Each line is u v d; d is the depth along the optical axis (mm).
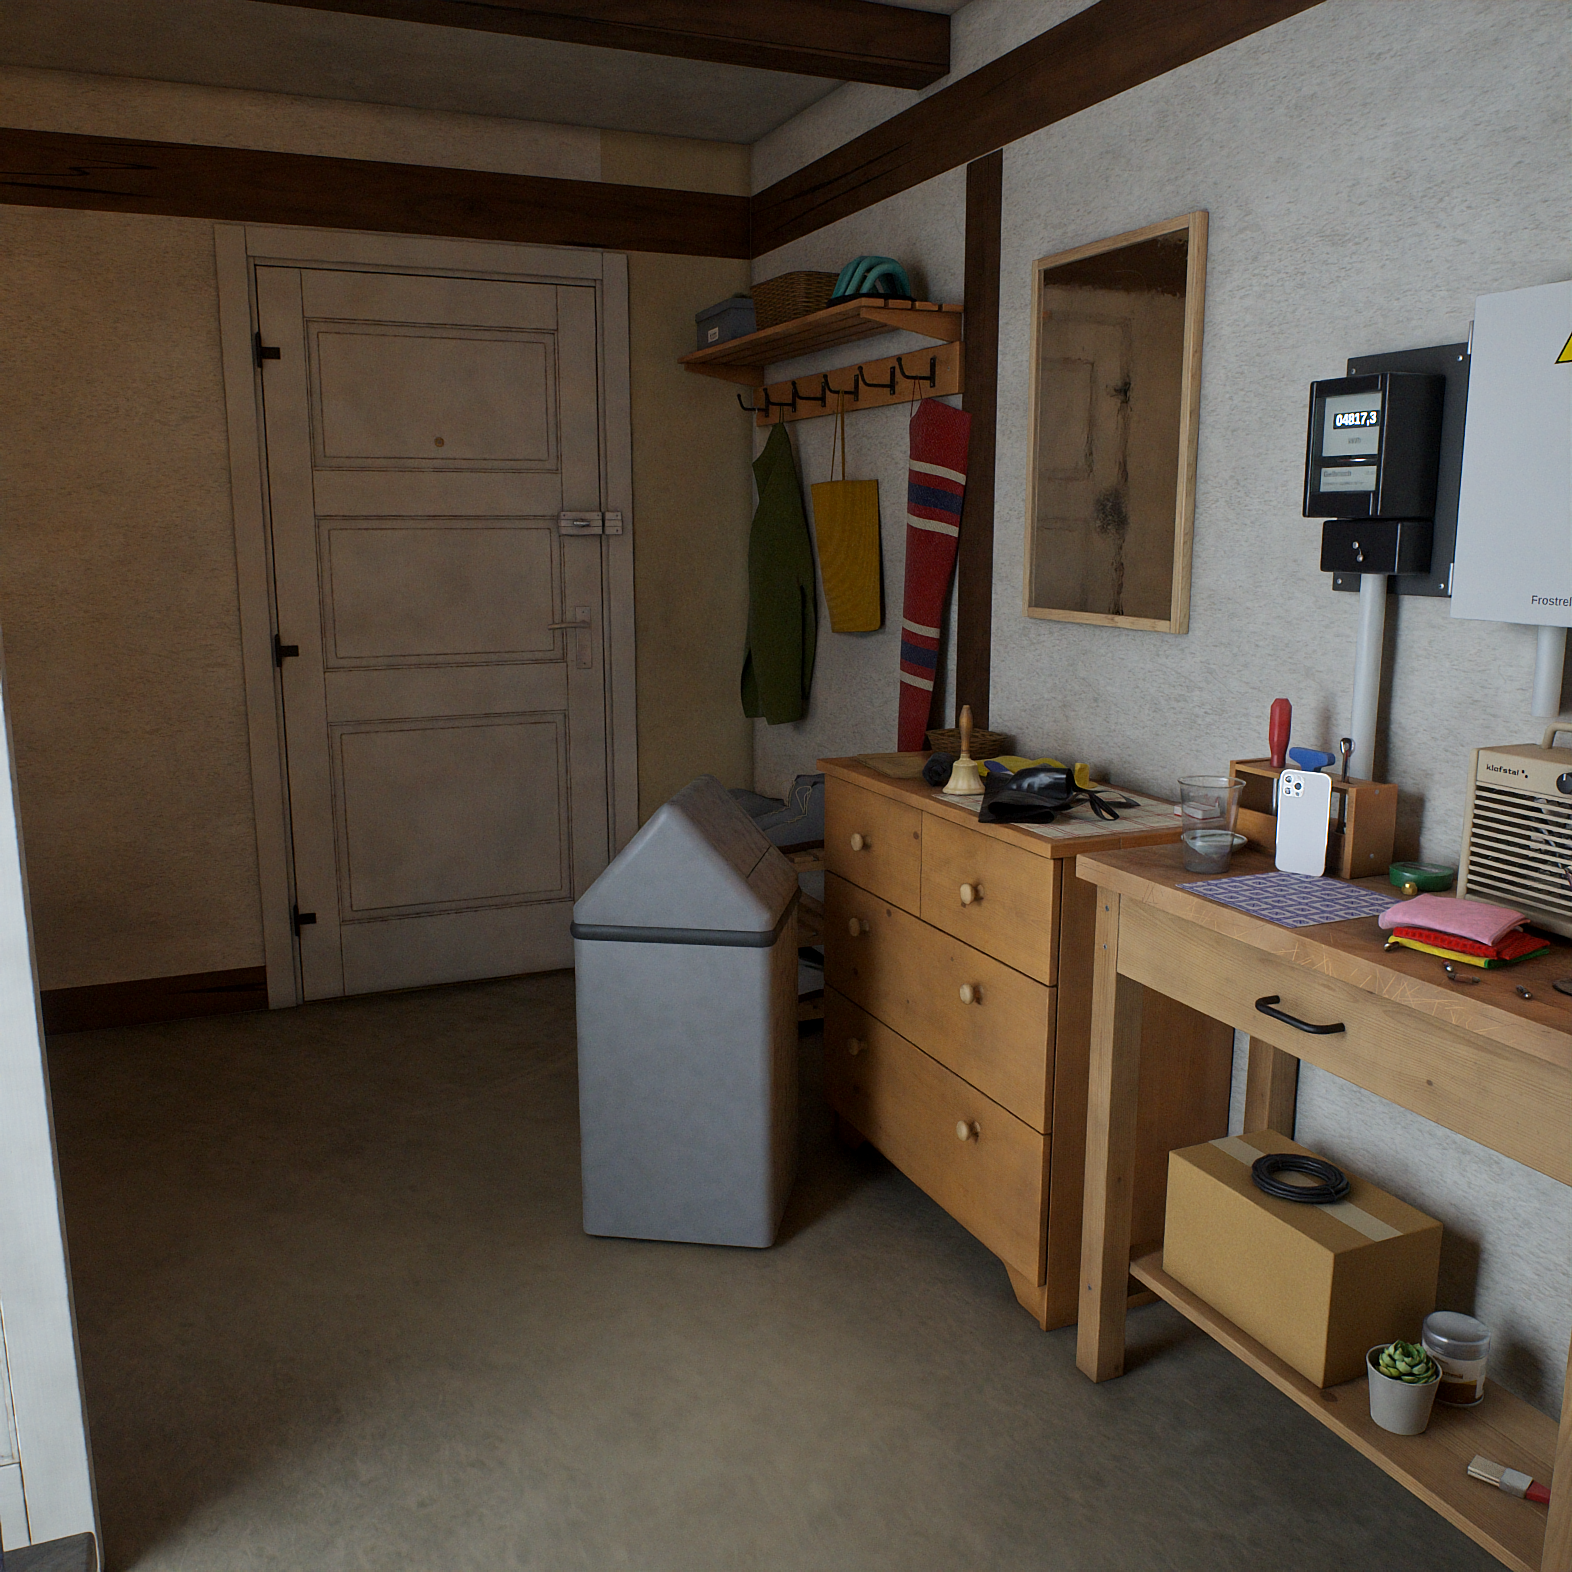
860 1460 2030
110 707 3630
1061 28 2643
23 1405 1698
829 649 3813
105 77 3382
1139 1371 2244
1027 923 2275
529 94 3560
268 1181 2892
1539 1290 1879
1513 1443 1751
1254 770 2114
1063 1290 2356
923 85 3102
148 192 3461
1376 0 1965
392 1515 1912
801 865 3589
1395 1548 1847
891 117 3275
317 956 3953
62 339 3443
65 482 3500
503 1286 2496
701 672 4271
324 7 2620
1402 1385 1748
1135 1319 2393
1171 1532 1881
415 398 3807
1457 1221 1999
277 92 3530
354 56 3261
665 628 4200
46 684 3561
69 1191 2842
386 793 3959
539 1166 2966
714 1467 2014
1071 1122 2299
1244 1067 2395
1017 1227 2374
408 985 4073
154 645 3647
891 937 2730
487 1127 3157
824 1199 2823
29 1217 1663
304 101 3567
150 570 3613
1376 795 1949
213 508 3648
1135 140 2473
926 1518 1910
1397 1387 1752
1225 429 2320
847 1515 1916
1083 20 2579
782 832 3621
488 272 3821
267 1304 2433
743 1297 2463
